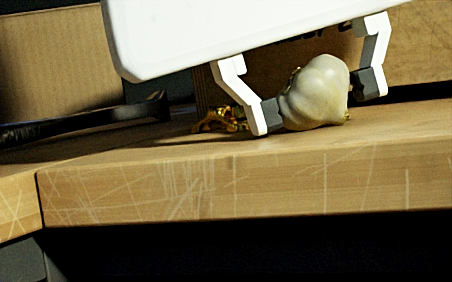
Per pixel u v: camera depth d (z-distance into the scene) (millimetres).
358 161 416
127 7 459
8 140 691
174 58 466
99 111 751
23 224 500
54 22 875
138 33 461
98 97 888
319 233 477
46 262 532
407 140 404
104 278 1260
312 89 483
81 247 555
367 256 467
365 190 416
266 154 438
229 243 505
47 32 874
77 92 883
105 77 888
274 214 441
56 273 538
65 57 879
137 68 462
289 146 437
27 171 509
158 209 472
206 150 476
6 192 490
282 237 488
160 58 464
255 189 443
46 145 696
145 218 477
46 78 877
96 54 885
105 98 889
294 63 634
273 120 489
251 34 475
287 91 494
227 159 448
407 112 527
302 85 484
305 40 626
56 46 876
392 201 411
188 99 1075
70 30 878
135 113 765
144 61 462
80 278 557
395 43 589
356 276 1079
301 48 629
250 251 499
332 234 474
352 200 420
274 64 643
